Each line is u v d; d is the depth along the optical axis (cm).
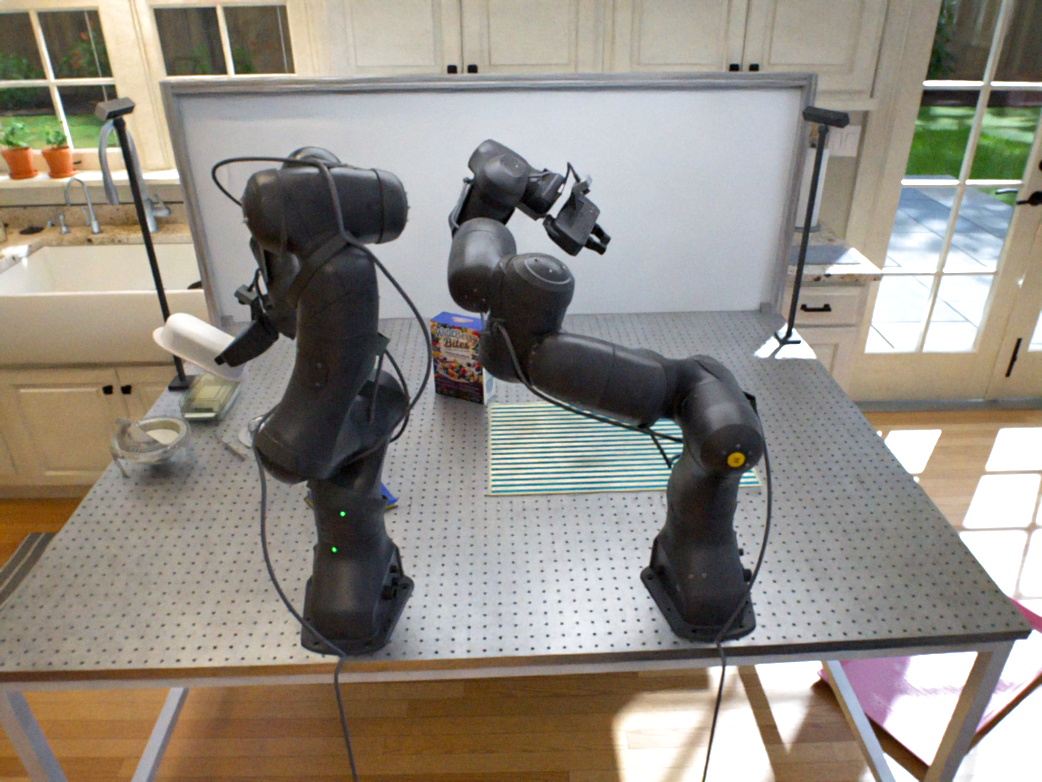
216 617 126.3
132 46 265.5
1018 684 213.7
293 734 201.8
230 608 128.1
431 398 189.4
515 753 197.0
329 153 109.7
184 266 284.8
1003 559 259.2
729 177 215.4
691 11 231.6
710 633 121.8
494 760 195.3
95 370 254.8
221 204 212.0
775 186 217.2
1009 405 348.1
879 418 340.0
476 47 235.0
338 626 119.5
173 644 121.2
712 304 234.3
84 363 255.5
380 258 222.0
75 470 275.4
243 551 140.6
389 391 117.3
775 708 208.3
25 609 127.5
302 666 118.2
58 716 205.9
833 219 300.0
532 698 211.9
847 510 150.3
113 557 139.0
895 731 201.2
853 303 249.7
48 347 247.7
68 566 137.2
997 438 325.2
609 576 134.7
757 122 208.3
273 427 106.8
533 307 111.0
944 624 124.1
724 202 218.8
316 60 265.6
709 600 121.4
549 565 137.2
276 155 206.4
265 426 107.9
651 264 227.0
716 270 228.9
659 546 130.2
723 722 204.7
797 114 207.7
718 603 121.5
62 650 119.9
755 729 202.6
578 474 160.8
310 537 144.0
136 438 156.0
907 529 145.1
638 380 110.5
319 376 104.5
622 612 127.2
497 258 119.1
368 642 120.7
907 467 307.1
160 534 144.7
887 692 212.3
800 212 276.7
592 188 215.1
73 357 249.7
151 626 124.5
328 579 121.2
